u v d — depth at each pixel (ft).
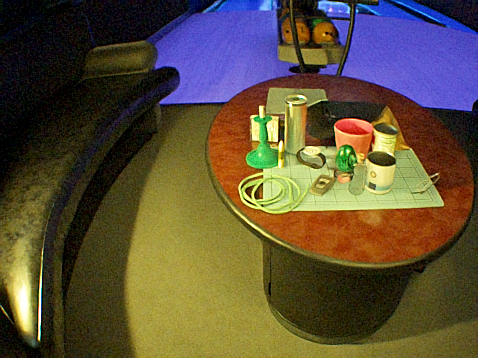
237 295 4.342
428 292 4.092
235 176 3.274
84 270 4.684
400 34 17.263
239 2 27.761
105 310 4.117
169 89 7.216
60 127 5.170
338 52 8.393
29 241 2.999
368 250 2.432
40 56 5.692
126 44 7.300
